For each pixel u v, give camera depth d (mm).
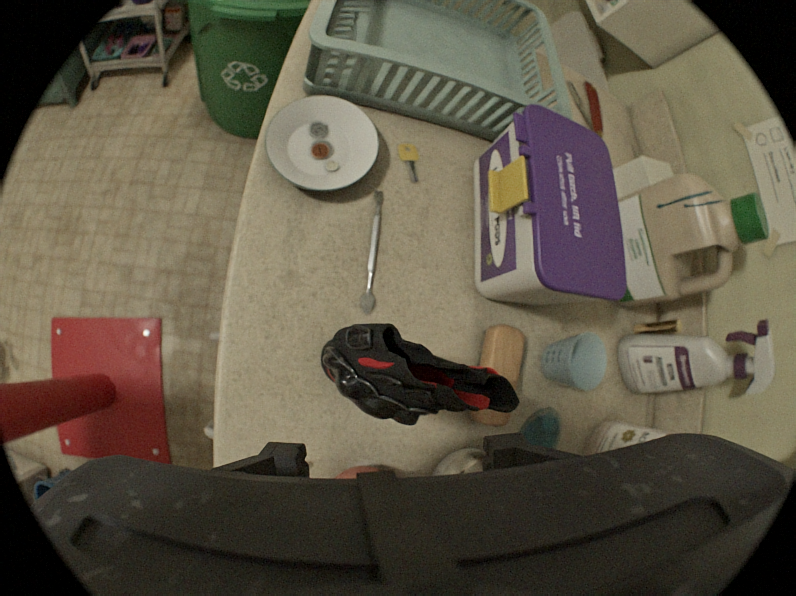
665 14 377
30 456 785
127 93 1049
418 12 449
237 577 53
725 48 346
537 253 308
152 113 1097
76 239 967
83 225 981
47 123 883
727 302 432
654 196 398
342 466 356
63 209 943
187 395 1091
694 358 379
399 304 393
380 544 50
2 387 372
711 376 361
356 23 409
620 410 499
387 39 423
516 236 343
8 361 793
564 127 342
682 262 408
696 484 65
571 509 70
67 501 56
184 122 1147
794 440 268
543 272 306
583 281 322
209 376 1126
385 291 390
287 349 350
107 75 1003
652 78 550
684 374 399
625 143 584
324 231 374
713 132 434
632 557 51
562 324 468
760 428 336
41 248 897
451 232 423
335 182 361
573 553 57
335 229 378
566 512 69
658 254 409
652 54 498
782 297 328
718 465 67
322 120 374
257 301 345
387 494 76
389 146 408
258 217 351
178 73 1138
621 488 73
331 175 371
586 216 334
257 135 1210
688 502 60
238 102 990
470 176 441
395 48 425
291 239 361
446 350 406
